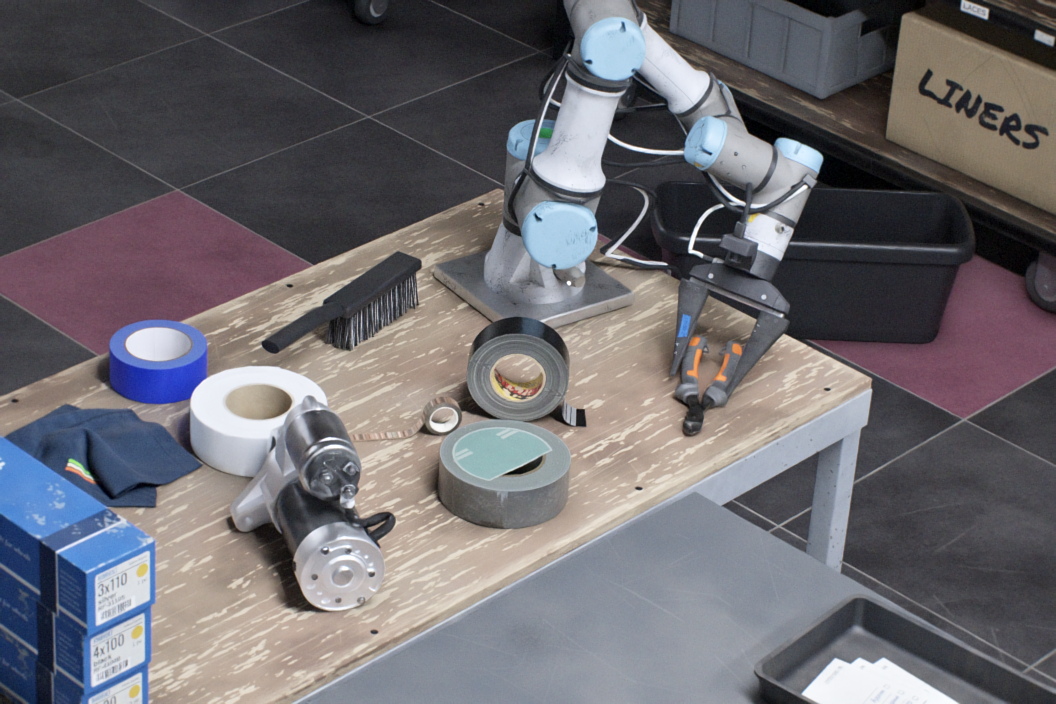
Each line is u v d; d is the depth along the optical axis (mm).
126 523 2840
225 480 3322
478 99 6021
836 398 3561
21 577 2855
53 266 5319
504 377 3553
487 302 3669
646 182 5748
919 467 4916
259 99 5958
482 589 3172
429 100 6003
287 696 2992
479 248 3828
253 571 3173
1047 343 5301
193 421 3347
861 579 4623
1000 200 5376
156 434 3375
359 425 3440
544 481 3268
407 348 3598
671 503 3379
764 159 3506
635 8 3497
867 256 5138
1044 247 5266
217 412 3344
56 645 2851
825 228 5335
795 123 5598
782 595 3178
